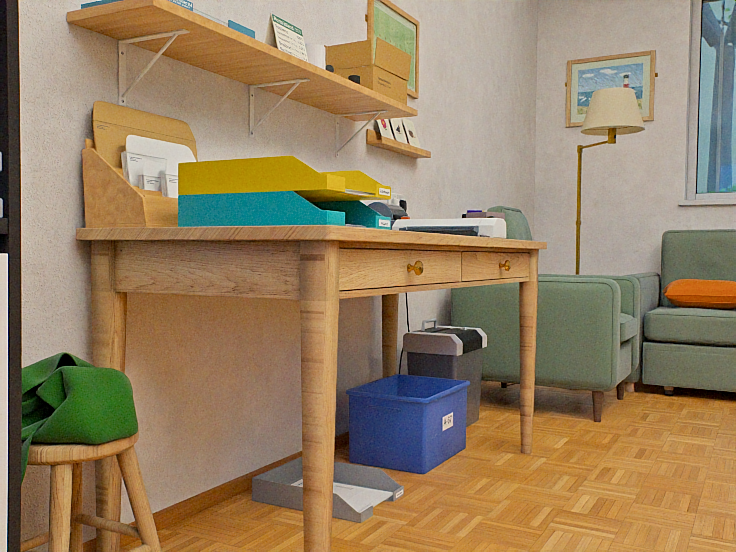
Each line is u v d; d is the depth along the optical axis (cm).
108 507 159.4
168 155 172.9
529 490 216.2
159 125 177.2
